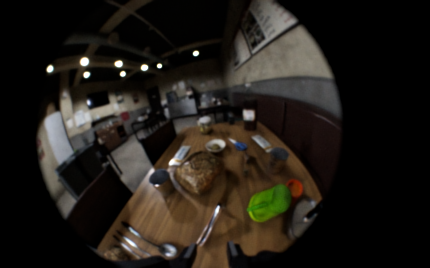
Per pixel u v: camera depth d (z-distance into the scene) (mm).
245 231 97
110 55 1263
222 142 455
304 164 285
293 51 197
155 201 235
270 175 211
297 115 368
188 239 114
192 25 1214
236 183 242
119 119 3233
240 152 375
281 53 348
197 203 214
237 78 1940
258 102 1048
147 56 1883
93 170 510
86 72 1138
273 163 202
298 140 371
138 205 216
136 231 123
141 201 233
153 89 4889
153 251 72
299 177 129
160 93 4908
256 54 769
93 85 1895
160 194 262
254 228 93
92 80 1728
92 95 1884
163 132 618
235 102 2392
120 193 250
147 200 238
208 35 1691
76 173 297
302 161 315
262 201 106
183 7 611
